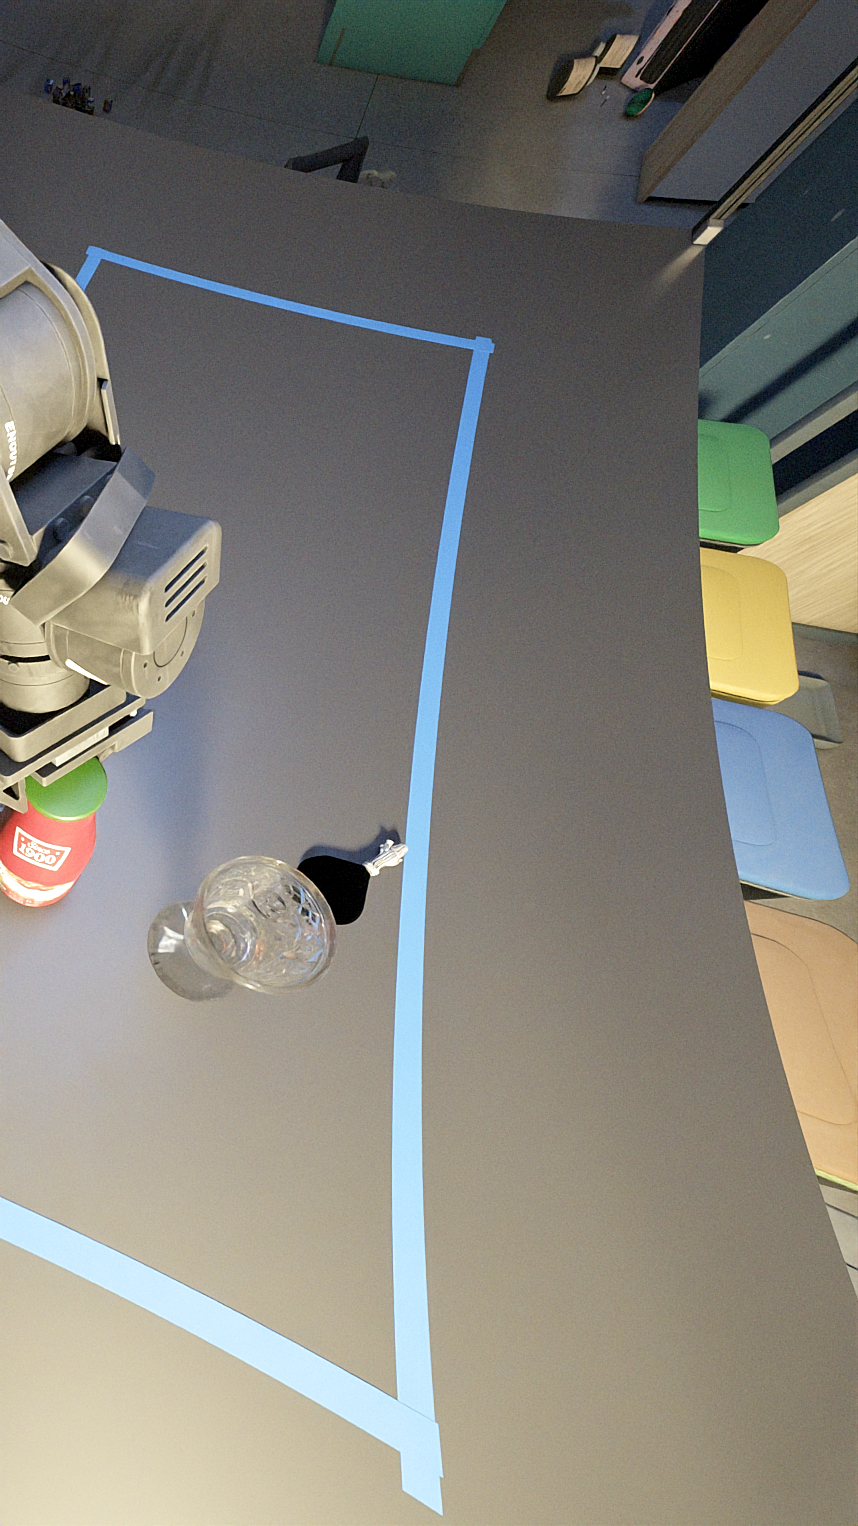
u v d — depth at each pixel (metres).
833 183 1.478
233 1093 0.506
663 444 0.881
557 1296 0.476
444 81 3.155
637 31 3.337
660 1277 0.488
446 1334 0.461
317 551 0.775
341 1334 0.454
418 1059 0.530
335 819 0.618
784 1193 0.518
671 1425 0.458
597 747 0.675
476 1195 0.494
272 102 3.062
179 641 0.278
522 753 0.666
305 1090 0.512
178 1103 0.500
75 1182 0.473
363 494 0.822
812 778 1.008
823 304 1.434
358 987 0.550
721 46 3.113
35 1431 0.422
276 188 1.108
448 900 0.591
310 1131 0.500
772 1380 0.474
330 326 0.967
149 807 0.609
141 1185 0.476
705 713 0.701
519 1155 0.508
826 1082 0.825
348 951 0.563
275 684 0.684
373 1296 0.464
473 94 3.131
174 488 0.807
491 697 0.695
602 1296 0.479
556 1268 0.482
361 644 0.716
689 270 1.039
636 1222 0.499
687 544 0.806
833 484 1.455
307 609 0.734
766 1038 0.563
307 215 1.081
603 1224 0.496
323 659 0.704
